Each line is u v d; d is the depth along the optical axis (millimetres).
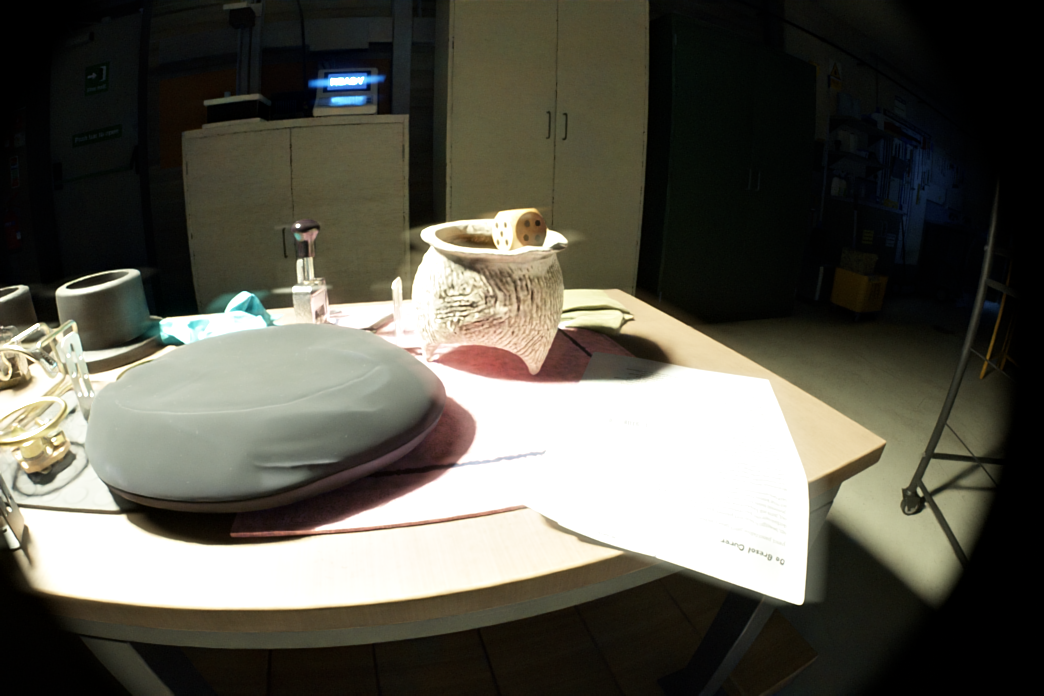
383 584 216
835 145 3050
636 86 1978
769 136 2251
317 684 526
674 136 2112
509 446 343
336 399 291
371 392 305
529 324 426
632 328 619
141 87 1863
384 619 211
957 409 1416
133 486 215
